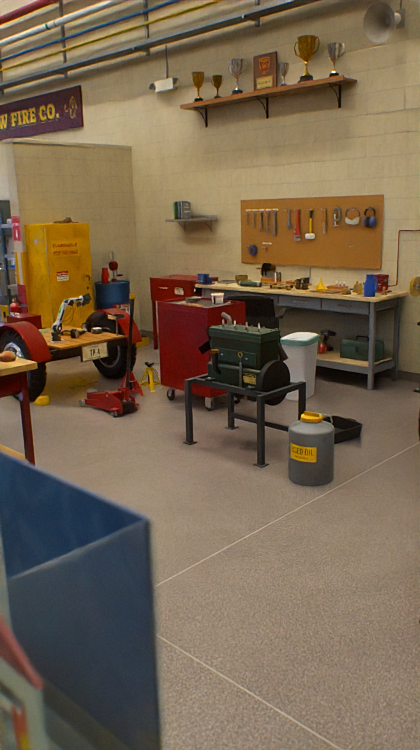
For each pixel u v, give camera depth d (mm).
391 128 6448
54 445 5204
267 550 3517
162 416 5873
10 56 10498
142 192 9104
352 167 6819
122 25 8754
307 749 2216
